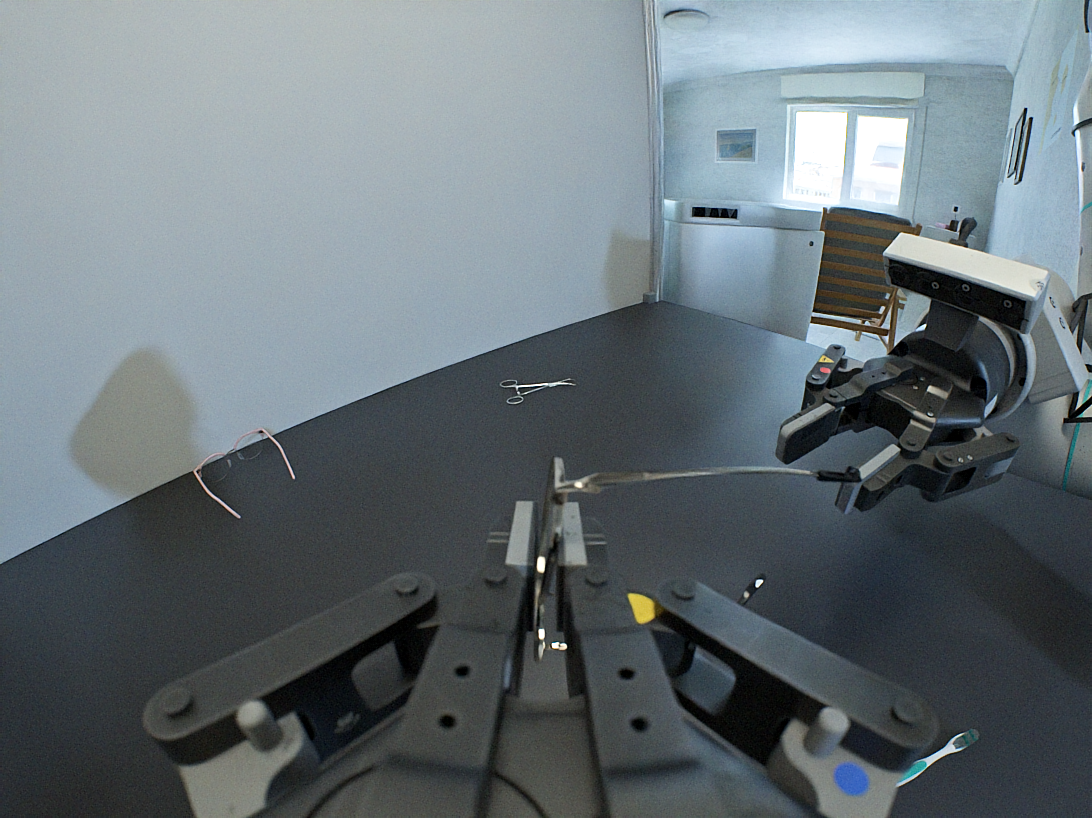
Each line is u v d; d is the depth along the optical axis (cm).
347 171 52.5
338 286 59.7
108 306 36.0
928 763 15.3
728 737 6.0
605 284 98.5
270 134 42.5
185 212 39.3
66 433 35.7
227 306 48.8
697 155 452.1
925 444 15.0
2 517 29.4
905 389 17.5
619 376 70.4
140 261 37.3
